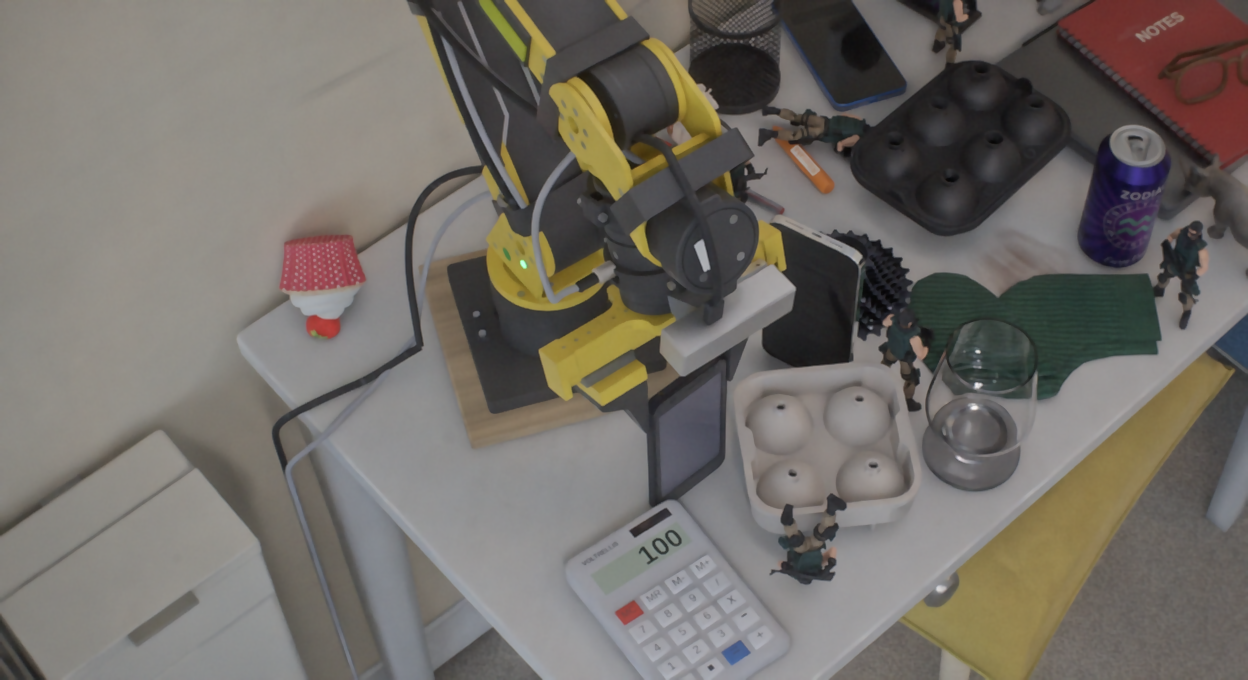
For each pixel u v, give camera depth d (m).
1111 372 1.438
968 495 1.369
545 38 1.121
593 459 1.387
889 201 1.492
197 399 1.497
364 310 1.470
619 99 1.101
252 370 1.527
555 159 1.301
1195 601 2.152
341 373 1.433
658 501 1.343
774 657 1.279
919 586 1.323
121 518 1.398
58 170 1.231
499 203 1.310
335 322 1.450
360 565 1.694
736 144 1.107
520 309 1.370
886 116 1.546
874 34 1.654
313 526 1.741
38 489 1.419
